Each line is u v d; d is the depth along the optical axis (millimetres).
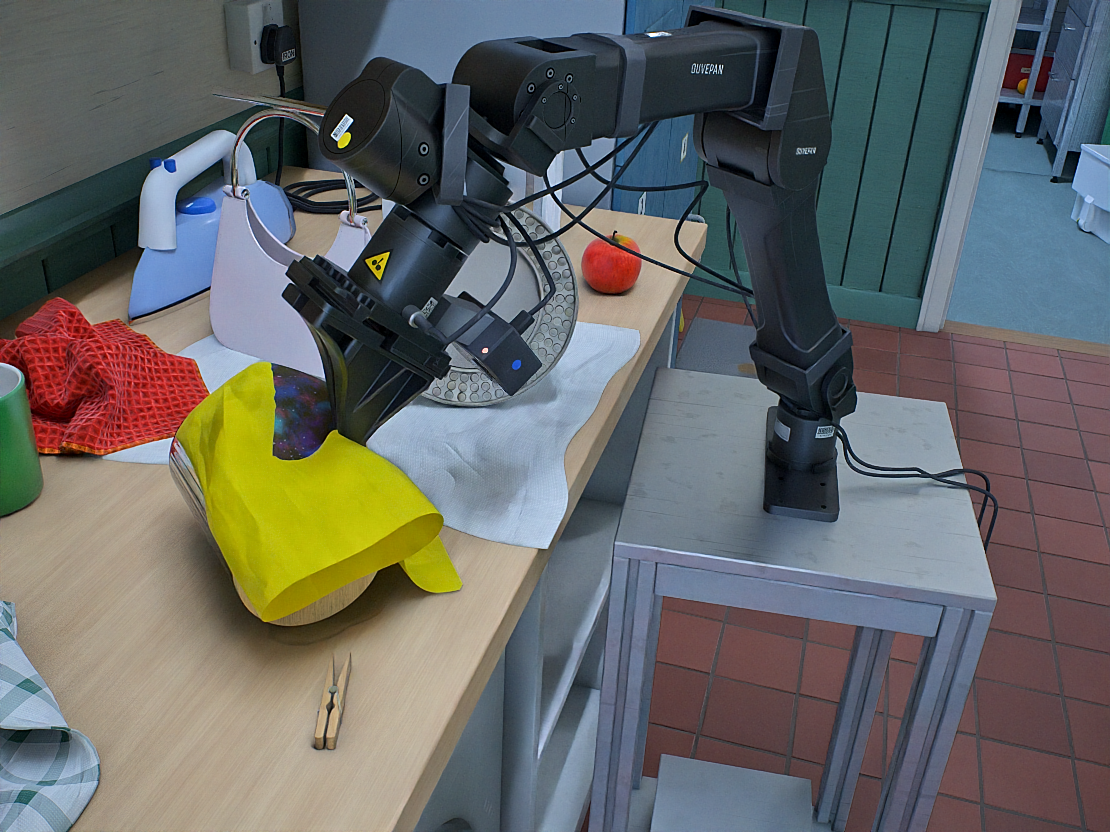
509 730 1087
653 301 1223
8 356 925
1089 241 4205
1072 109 4720
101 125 1204
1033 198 4659
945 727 1005
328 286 659
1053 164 5145
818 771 1810
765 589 971
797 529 1005
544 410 991
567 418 980
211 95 1396
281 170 1473
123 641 701
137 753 621
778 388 1037
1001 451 2764
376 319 652
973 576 955
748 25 788
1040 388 3086
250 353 1058
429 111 630
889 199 3257
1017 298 3663
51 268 1168
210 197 1231
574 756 1748
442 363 698
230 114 1445
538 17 1419
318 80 1547
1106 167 4144
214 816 586
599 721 1081
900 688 1994
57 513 819
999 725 1922
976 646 956
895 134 3167
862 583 946
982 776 1820
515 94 647
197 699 660
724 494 1051
